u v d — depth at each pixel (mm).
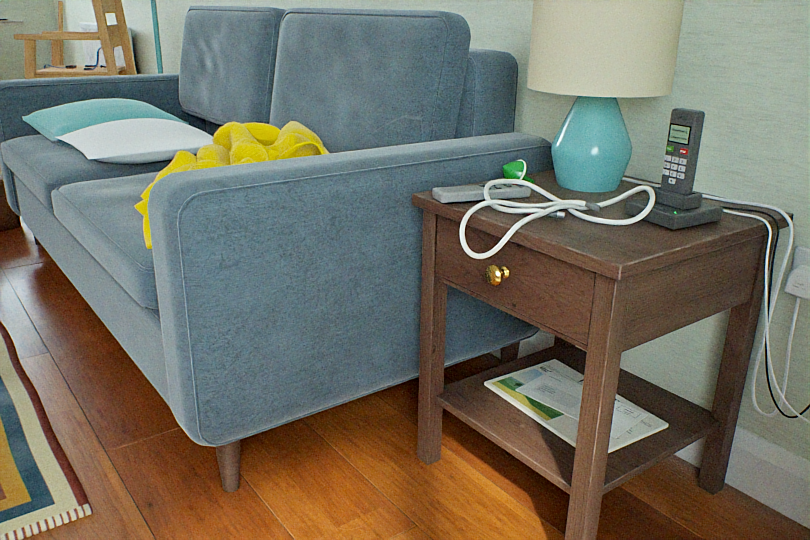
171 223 1074
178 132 1934
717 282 1113
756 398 1300
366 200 1245
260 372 1215
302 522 1247
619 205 1189
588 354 1003
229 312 1147
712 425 1279
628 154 1256
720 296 1133
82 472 1369
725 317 1319
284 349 1229
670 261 975
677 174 1079
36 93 2420
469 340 1510
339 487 1339
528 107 1613
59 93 2461
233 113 2246
